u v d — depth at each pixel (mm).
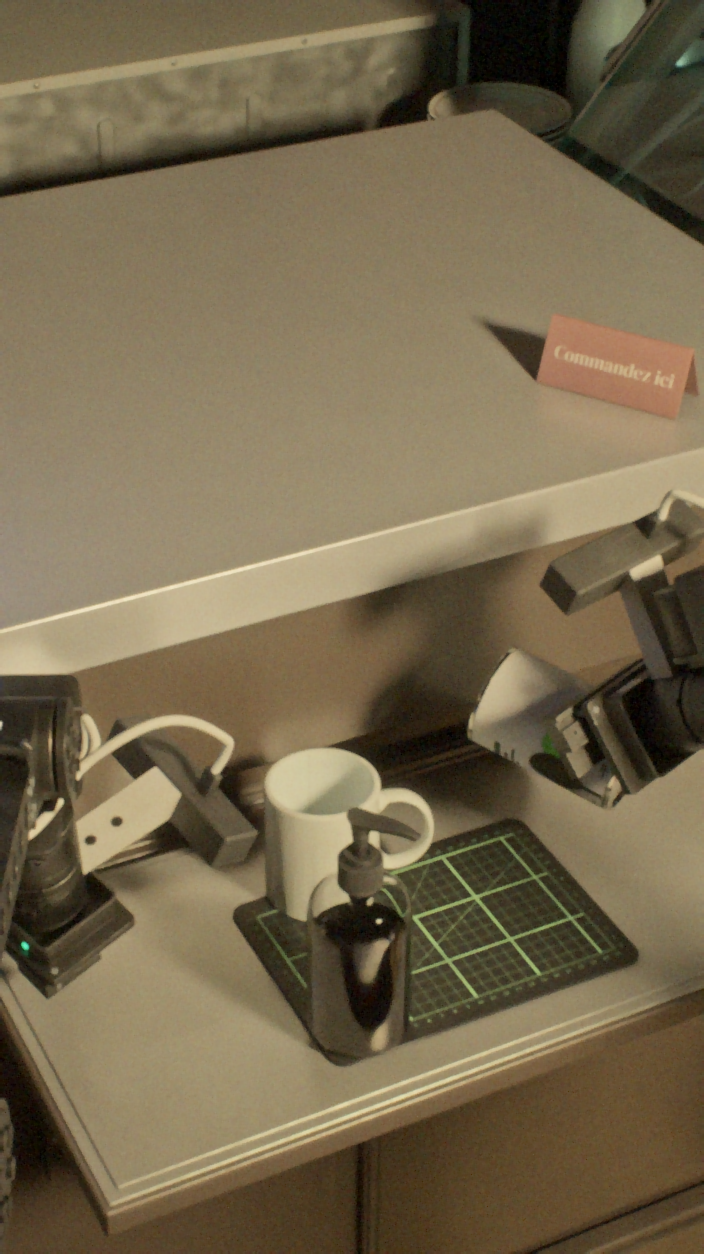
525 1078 1468
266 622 1576
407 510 1578
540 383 1742
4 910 1118
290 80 2506
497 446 1657
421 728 1750
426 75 2586
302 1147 1399
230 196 2052
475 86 2505
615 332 1708
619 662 1816
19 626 1453
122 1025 1475
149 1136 1394
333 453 1646
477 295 1876
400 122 2599
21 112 2373
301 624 1592
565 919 1562
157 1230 1890
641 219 2013
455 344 1799
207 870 1608
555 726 1458
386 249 1954
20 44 2440
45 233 1979
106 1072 1440
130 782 1594
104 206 2031
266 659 1594
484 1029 1476
